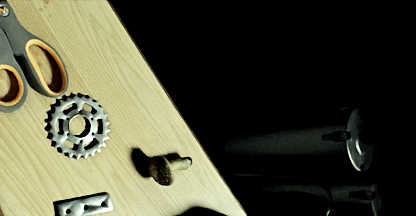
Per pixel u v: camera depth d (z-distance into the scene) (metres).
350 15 1.246
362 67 1.347
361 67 1.350
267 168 0.946
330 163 0.755
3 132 0.294
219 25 1.481
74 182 0.332
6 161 0.292
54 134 0.321
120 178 0.365
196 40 1.390
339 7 1.258
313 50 1.467
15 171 0.296
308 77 1.240
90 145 0.348
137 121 0.387
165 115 0.411
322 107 1.276
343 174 0.854
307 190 0.917
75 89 0.345
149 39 1.250
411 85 1.236
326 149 0.744
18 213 0.292
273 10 1.479
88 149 0.342
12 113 0.301
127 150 0.375
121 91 0.379
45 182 0.313
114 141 0.366
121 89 0.379
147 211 0.380
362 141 0.733
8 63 0.292
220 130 1.256
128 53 0.390
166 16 1.311
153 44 1.259
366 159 0.748
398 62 1.220
